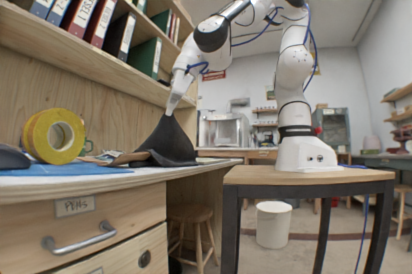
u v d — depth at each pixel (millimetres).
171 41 992
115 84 843
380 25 1430
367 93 2164
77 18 438
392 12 1109
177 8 1063
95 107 797
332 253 939
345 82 2339
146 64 885
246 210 2140
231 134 2851
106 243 224
